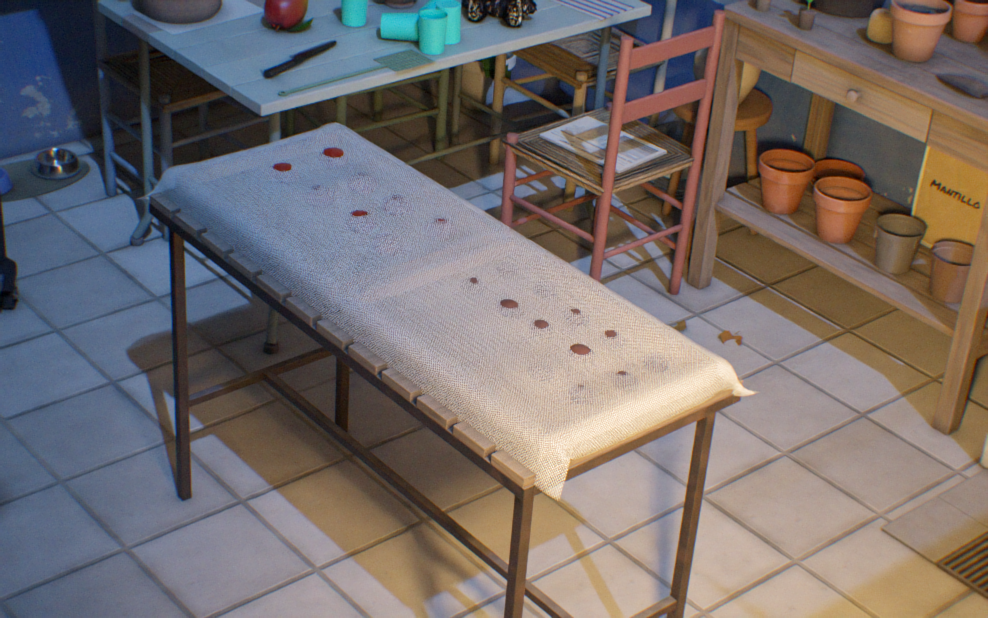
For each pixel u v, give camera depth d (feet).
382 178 11.889
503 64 17.575
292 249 10.709
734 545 12.786
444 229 11.105
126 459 13.230
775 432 14.118
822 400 14.583
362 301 10.367
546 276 10.662
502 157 18.310
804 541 12.882
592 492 13.244
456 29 14.546
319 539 12.536
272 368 12.860
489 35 14.821
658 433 9.685
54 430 13.499
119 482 12.973
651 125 17.661
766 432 14.110
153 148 15.945
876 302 16.106
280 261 10.767
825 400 14.586
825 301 16.061
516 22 14.988
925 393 14.783
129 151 17.863
